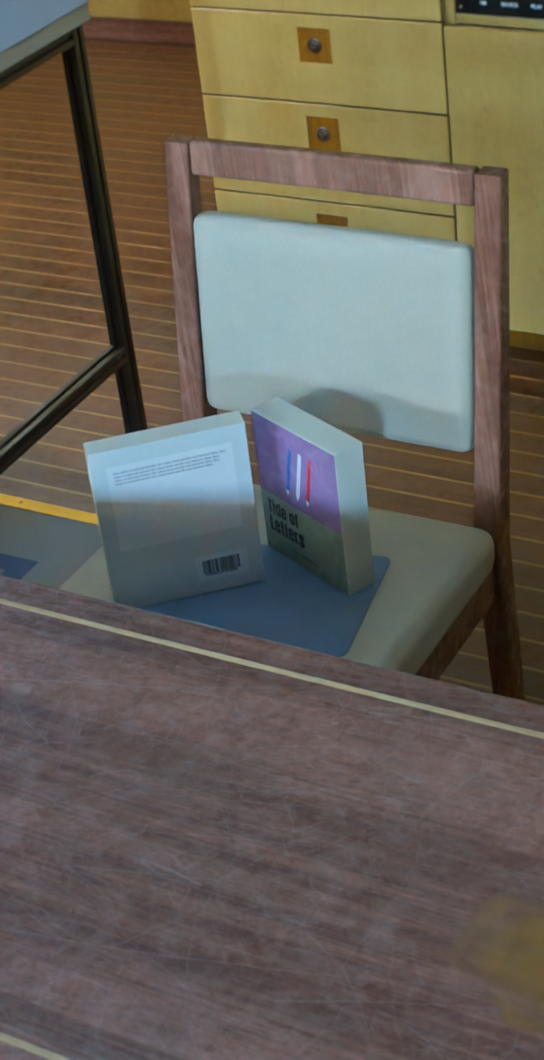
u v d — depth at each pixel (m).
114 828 1.367
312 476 2.024
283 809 1.367
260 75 3.387
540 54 3.090
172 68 5.145
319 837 1.337
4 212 4.360
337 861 1.313
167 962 1.245
